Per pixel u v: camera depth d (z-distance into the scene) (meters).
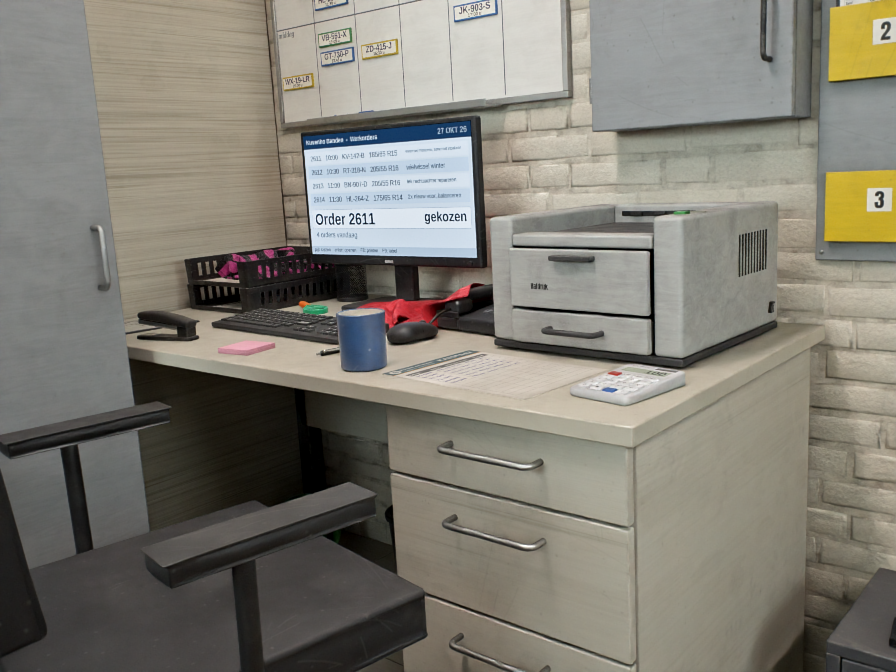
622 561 1.143
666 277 1.323
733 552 1.414
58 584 1.212
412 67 2.150
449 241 1.943
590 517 1.164
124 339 1.667
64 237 1.562
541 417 1.154
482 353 1.534
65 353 1.580
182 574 0.833
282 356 1.606
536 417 1.159
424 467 1.345
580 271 1.409
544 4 1.887
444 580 1.362
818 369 1.671
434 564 1.369
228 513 1.437
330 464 2.648
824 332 1.626
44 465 1.567
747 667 1.506
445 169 1.914
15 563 0.827
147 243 2.247
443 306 1.821
